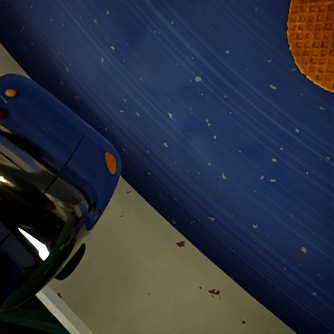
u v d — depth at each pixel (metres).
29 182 0.064
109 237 0.355
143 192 0.373
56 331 1.747
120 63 0.306
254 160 0.276
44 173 0.065
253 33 0.232
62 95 0.371
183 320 0.336
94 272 0.338
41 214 0.064
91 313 0.323
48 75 0.368
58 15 0.320
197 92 0.276
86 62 0.328
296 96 0.235
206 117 0.282
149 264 0.353
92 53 0.319
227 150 0.286
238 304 0.352
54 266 0.067
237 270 0.348
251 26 0.231
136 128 0.333
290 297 0.325
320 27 0.207
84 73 0.337
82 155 0.072
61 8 0.314
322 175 0.252
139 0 0.267
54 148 0.068
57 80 0.364
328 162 0.245
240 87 0.254
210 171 0.307
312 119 0.237
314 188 0.260
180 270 0.357
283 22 0.220
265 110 0.252
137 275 0.346
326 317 0.313
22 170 0.063
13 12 0.351
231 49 0.245
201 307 0.344
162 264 0.356
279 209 0.286
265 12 0.222
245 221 0.312
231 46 0.244
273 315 0.347
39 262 0.066
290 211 0.281
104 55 0.312
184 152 0.313
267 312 0.348
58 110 0.075
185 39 0.261
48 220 0.065
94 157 0.074
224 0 0.233
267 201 0.288
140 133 0.333
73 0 0.303
